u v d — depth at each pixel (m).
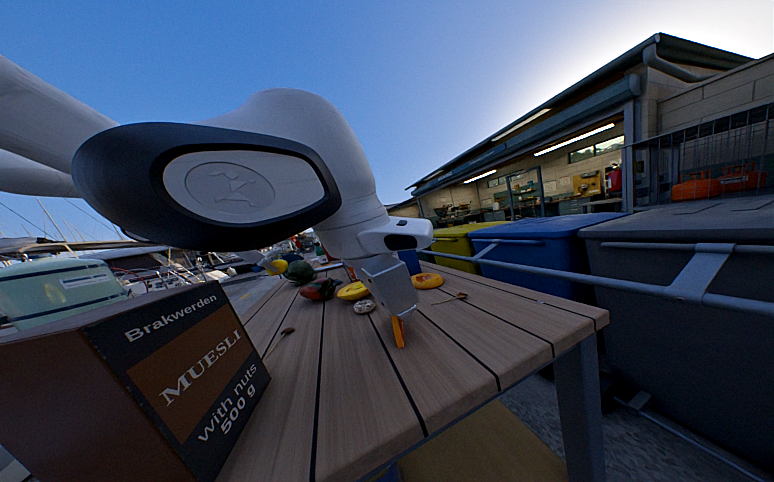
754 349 0.381
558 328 0.218
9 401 0.092
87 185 0.066
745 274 0.357
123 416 0.103
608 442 0.533
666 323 0.478
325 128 0.121
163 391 0.117
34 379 0.093
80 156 0.065
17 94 0.098
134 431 0.106
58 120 0.108
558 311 0.250
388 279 0.182
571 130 2.396
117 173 0.065
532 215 5.829
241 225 0.087
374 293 0.228
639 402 0.553
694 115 1.781
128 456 0.107
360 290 0.402
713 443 0.496
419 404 0.156
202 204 0.078
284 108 0.108
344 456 0.129
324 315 0.366
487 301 0.309
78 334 0.094
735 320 0.387
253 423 0.165
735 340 0.397
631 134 1.979
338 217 0.148
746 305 0.266
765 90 1.490
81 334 0.094
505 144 3.013
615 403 0.599
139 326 0.117
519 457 0.403
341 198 0.137
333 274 0.731
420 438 0.146
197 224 0.078
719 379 0.437
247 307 2.367
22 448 0.096
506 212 6.046
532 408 0.654
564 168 4.713
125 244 3.893
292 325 0.346
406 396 0.166
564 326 0.219
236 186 0.083
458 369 0.185
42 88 0.104
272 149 0.089
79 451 0.102
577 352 0.246
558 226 0.651
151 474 0.111
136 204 0.069
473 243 1.016
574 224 0.651
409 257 0.523
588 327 0.220
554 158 4.826
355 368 0.210
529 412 0.644
